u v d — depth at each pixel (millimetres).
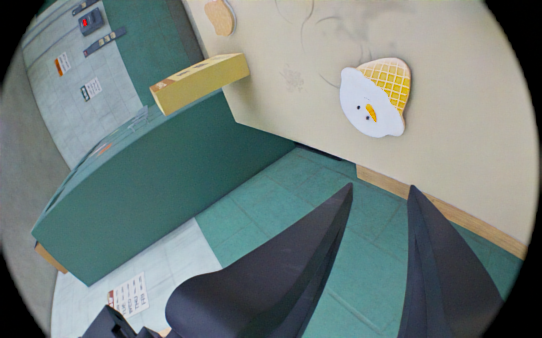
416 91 134
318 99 252
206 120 815
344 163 890
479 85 77
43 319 358
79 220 598
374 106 175
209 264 671
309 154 1040
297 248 52
